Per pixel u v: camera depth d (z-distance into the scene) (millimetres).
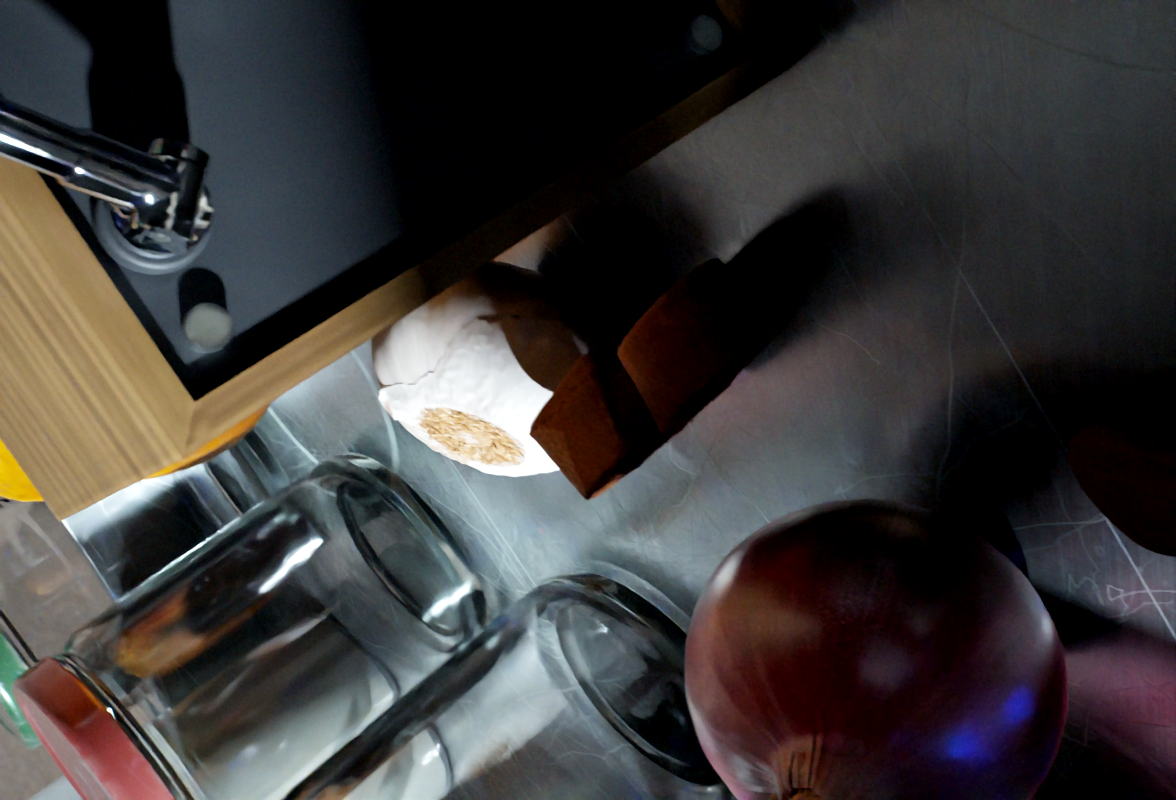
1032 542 244
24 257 162
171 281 165
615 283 293
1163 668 238
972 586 224
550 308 278
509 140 193
